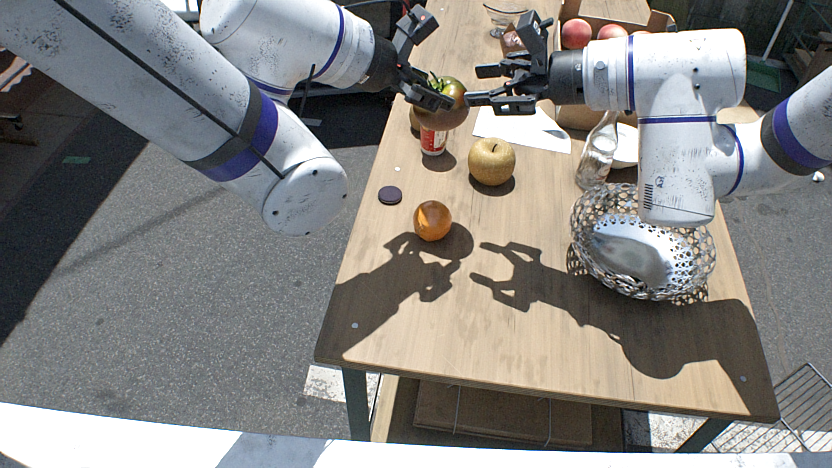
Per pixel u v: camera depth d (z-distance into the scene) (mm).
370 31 680
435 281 899
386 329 832
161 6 397
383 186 1049
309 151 551
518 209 1024
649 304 885
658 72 655
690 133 655
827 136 577
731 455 679
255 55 601
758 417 756
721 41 628
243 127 470
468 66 1369
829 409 1609
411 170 1085
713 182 675
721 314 876
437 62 1375
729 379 793
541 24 703
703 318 870
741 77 622
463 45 1443
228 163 487
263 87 621
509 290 893
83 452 642
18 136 2308
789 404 1620
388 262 922
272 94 632
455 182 1067
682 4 3062
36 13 317
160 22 389
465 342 822
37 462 626
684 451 932
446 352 809
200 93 428
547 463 669
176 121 429
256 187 526
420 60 1378
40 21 322
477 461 668
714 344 836
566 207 1034
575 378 788
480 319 852
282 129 518
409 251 941
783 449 1519
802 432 1555
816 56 2600
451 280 902
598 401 778
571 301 883
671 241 986
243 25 563
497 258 939
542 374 790
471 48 1434
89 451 643
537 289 897
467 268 921
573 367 800
